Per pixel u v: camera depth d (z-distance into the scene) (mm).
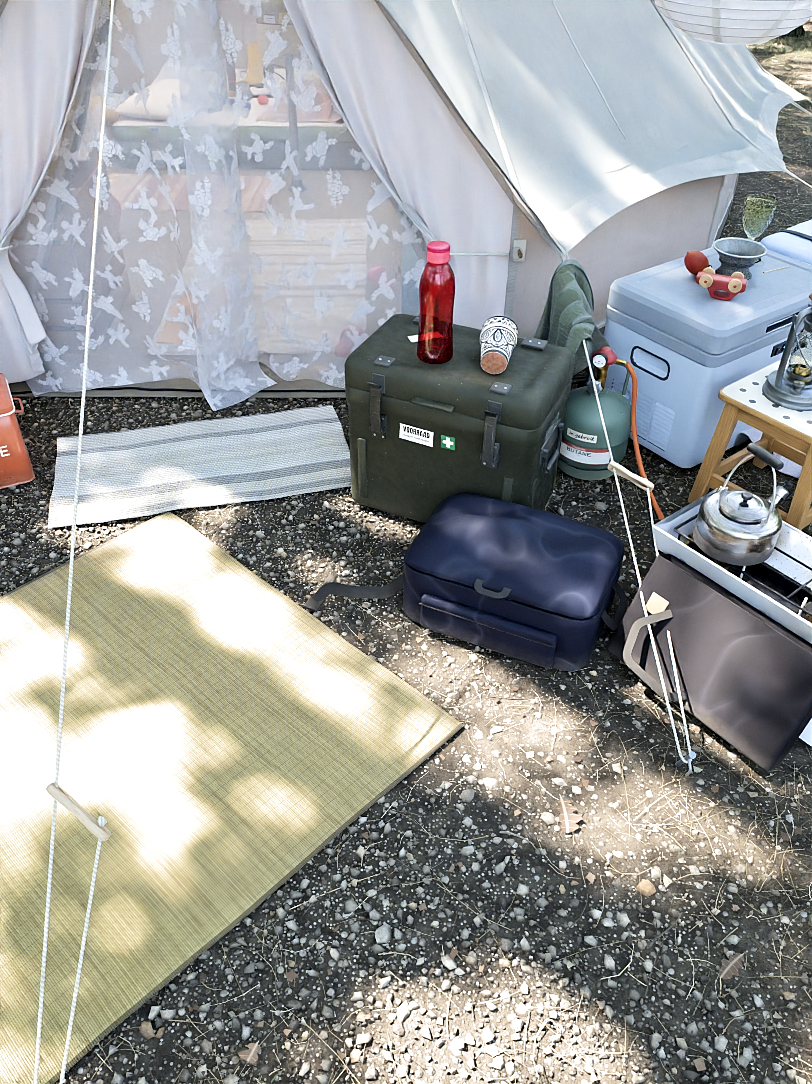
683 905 1456
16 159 2245
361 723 1733
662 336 2268
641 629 1795
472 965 1380
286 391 2713
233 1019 1308
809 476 2001
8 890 1457
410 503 2185
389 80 2130
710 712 1691
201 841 1531
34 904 1439
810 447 1975
